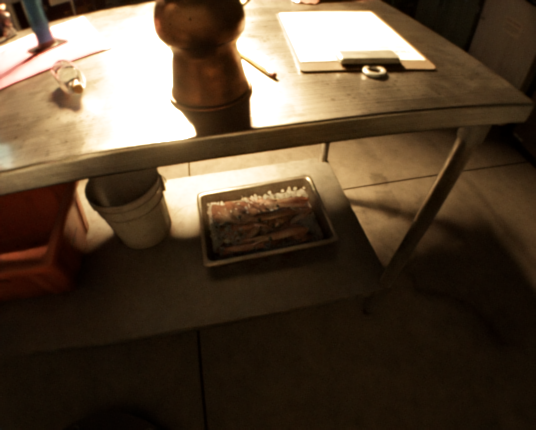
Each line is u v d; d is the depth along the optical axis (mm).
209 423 892
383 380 955
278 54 499
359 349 1025
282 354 1024
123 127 371
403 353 1008
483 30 1714
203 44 323
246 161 1681
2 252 1032
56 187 985
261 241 990
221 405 925
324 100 397
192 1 295
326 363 1000
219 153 374
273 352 1029
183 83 369
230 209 1096
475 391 908
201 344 1052
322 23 590
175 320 873
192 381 973
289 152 1721
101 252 1033
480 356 980
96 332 851
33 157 341
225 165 1664
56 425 872
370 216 1403
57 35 635
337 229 1070
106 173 363
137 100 414
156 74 466
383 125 389
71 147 349
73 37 610
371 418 885
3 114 419
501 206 1421
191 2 295
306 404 921
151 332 851
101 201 980
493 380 924
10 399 912
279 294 917
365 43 516
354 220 1094
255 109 386
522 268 1193
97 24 684
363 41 523
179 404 927
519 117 419
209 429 880
